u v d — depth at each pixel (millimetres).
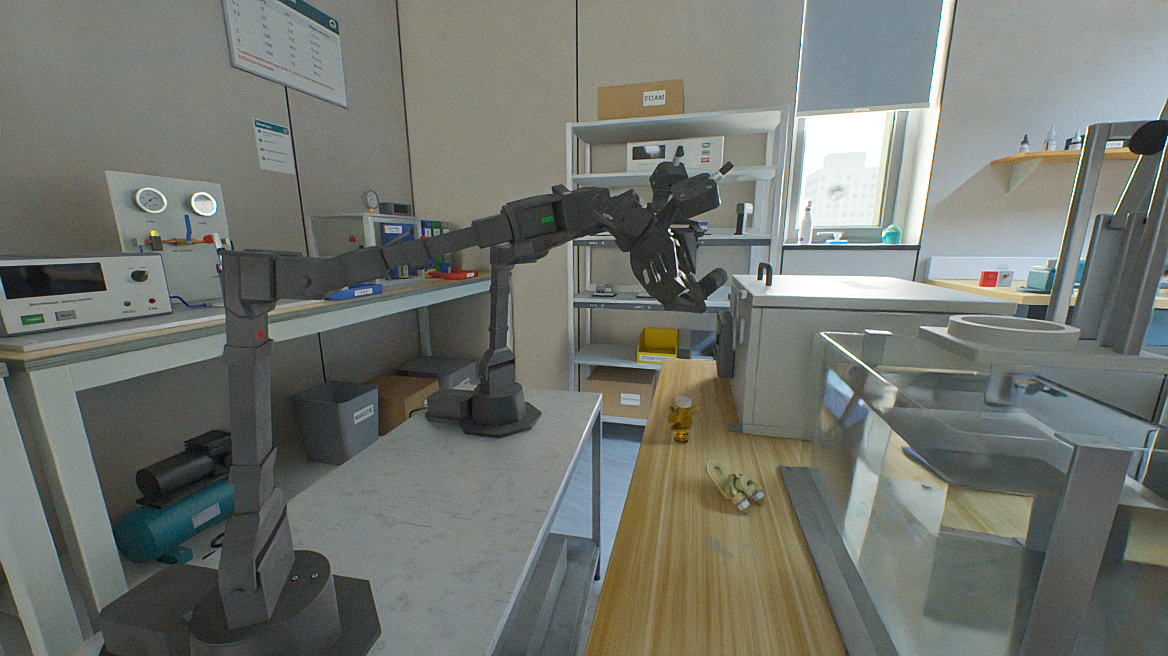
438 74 2595
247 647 396
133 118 1403
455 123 2629
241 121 1738
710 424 736
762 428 688
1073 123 1865
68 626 808
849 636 335
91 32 1294
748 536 458
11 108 1150
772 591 386
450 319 2923
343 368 2319
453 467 850
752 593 384
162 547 1194
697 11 2164
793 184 2394
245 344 385
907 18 2004
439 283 2010
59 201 1248
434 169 2729
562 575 1179
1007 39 1867
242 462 402
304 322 1289
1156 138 296
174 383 1555
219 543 1300
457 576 573
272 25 1831
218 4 1632
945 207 2052
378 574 577
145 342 902
